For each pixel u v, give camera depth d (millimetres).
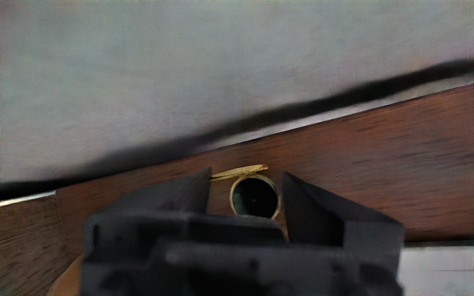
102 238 62
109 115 78
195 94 77
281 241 53
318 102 167
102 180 195
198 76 62
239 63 59
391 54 85
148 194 77
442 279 115
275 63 66
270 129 327
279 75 78
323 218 77
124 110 76
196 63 53
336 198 87
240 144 156
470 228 118
